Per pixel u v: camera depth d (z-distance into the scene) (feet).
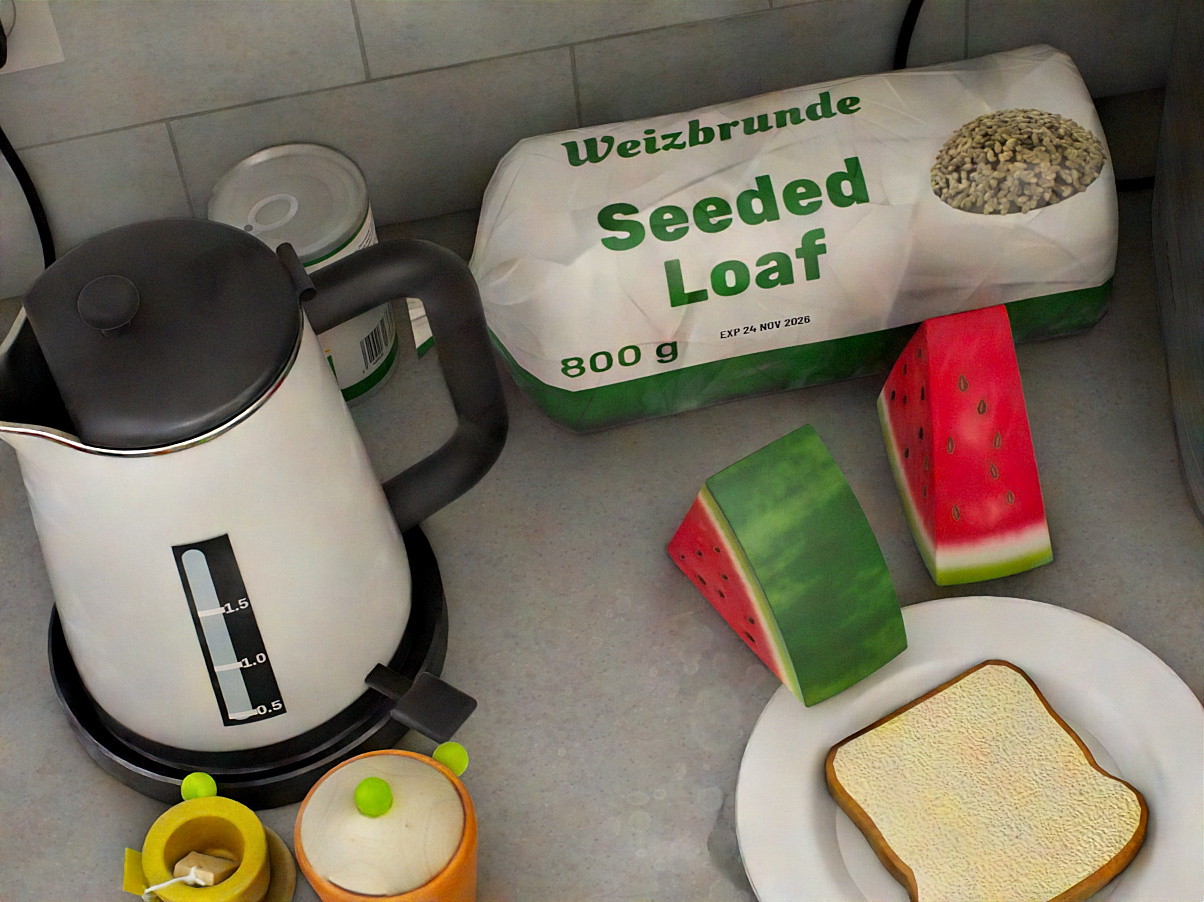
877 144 3.875
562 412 4.004
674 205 3.844
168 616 3.453
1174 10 4.349
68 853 3.694
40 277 3.414
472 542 3.987
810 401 4.108
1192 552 3.868
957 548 3.788
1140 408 4.047
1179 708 3.630
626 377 3.946
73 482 3.315
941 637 3.743
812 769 3.630
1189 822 3.519
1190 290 3.770
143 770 3.684
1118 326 4.155
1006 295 3.976
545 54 4.189
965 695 3.654
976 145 3.873
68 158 4.173
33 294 3.390
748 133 3.908
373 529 3.614
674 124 3.945
